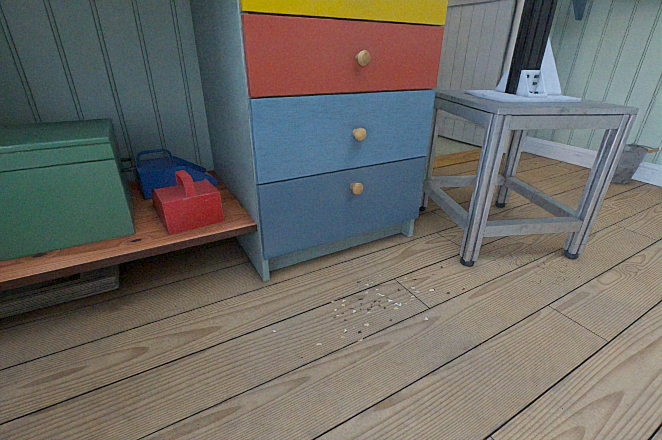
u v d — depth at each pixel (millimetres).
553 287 952
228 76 827
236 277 974
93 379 665
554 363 716
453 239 1192
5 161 652
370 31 802
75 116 1033
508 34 2044
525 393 651
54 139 695
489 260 1074
